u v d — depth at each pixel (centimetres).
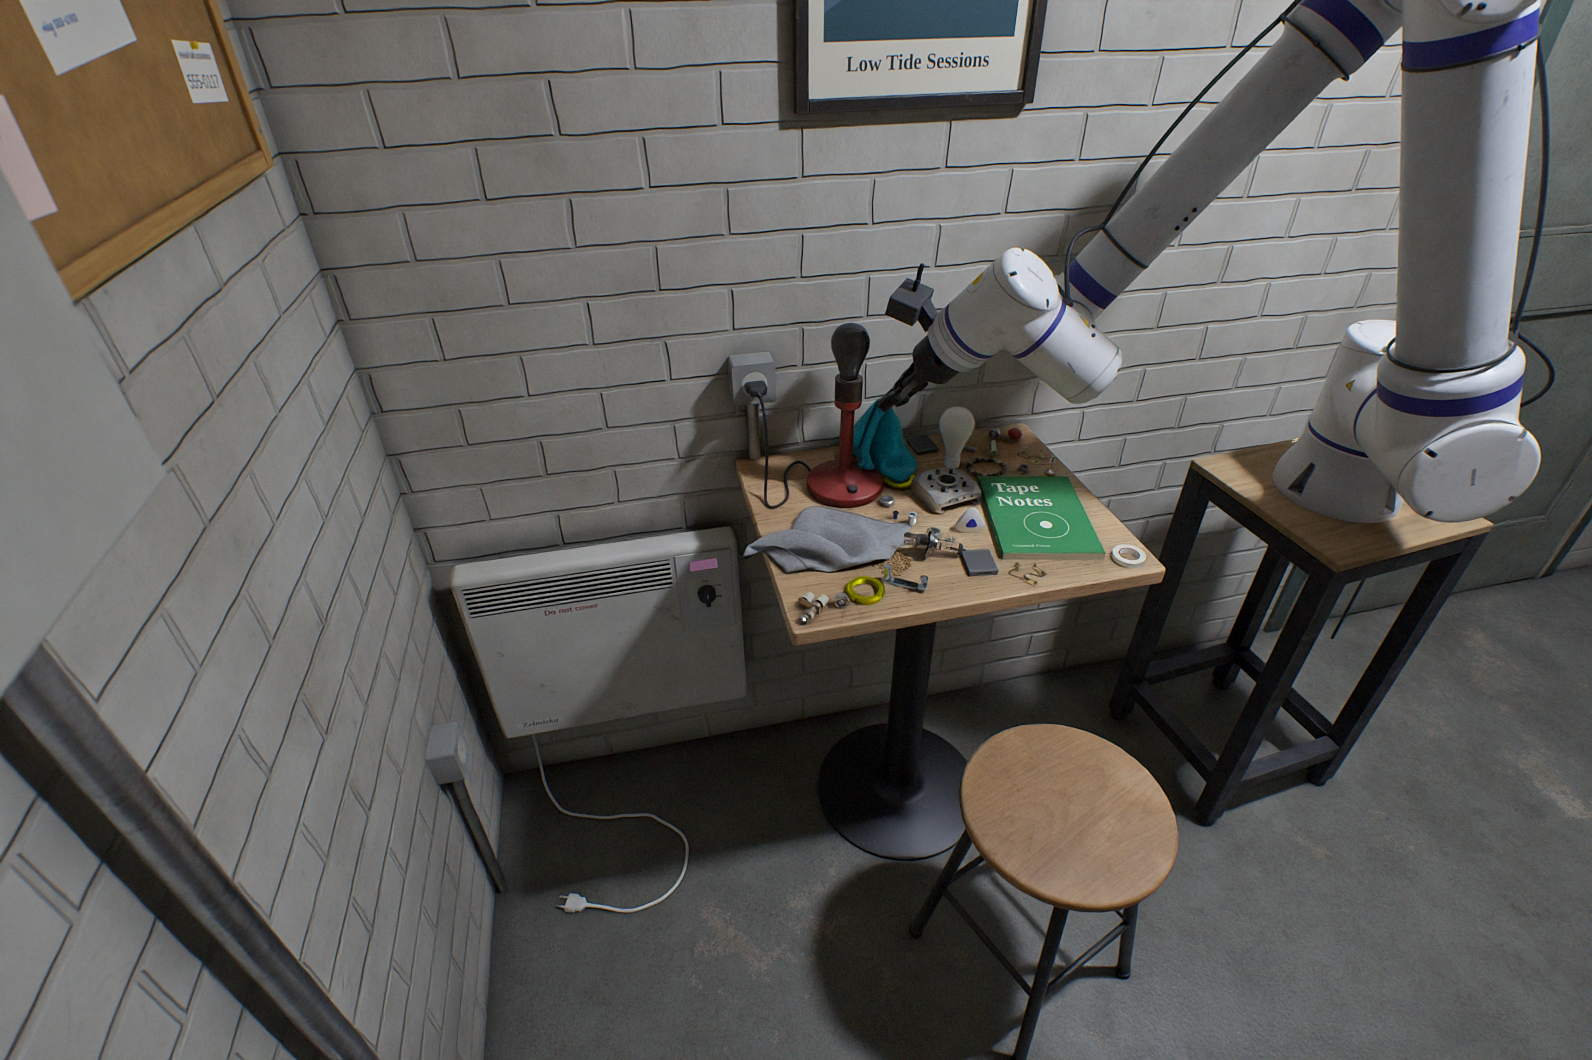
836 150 113.8
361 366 116.6
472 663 154.1
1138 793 115.6
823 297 126.5
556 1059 128.2
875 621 105.7
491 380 122.3
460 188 105.9
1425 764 171.7
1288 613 203.9
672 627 148.9
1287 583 196.6
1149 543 177.4
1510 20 76.3
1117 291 114.3
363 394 118.6
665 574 141.2
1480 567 212.3
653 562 139.0
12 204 36.6
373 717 104.3
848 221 120.2
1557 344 170.5
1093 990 135.6
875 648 177.3
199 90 77.6
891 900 149.6
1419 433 102.7
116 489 41.5
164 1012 55.8
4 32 51.7
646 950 142.6
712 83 105.3
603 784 171.9
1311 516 129.5
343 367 111.8
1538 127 136.0
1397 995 133.3
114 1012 51.0
